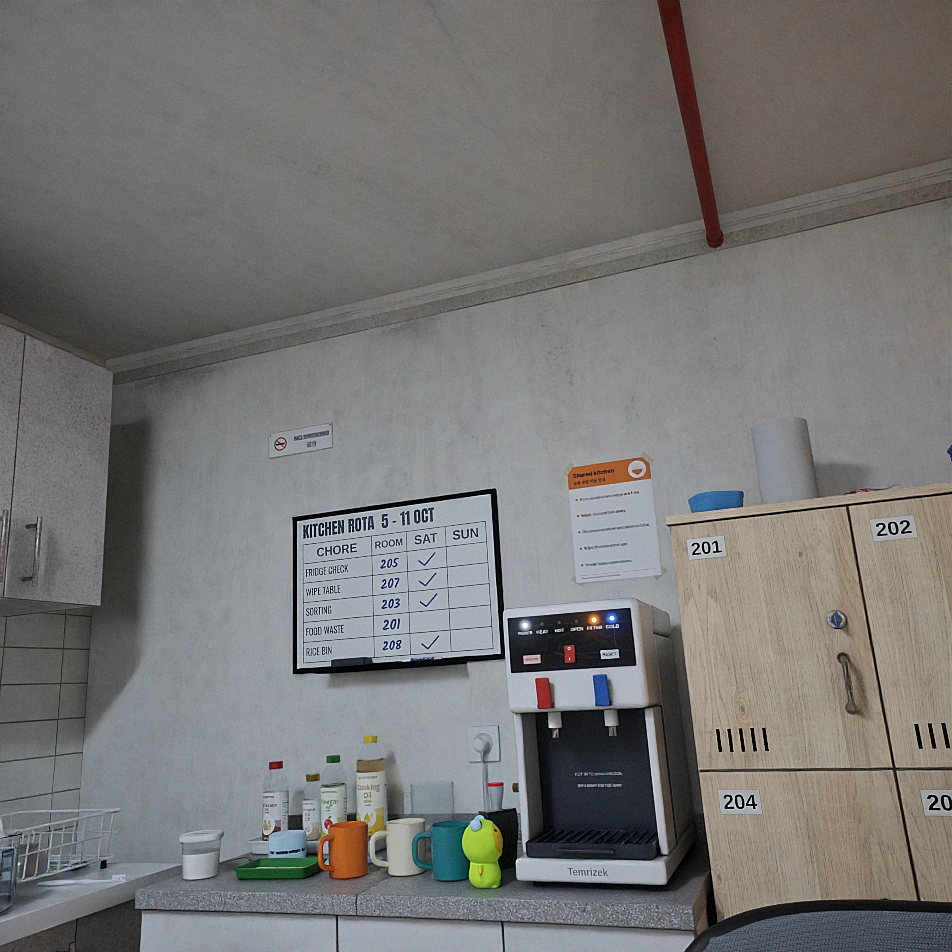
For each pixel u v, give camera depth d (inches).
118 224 80.75
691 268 84.94
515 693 63.28
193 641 97.16
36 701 94.41
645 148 73.66
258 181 75.21
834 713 58.51
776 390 79.34
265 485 98.19
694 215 84.66
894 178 79.37
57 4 55.88
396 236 85.28
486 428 89.42
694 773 74.86
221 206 78.66
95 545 88.20
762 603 61.66
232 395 102.78
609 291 87.65
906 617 58.17
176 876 76.93
